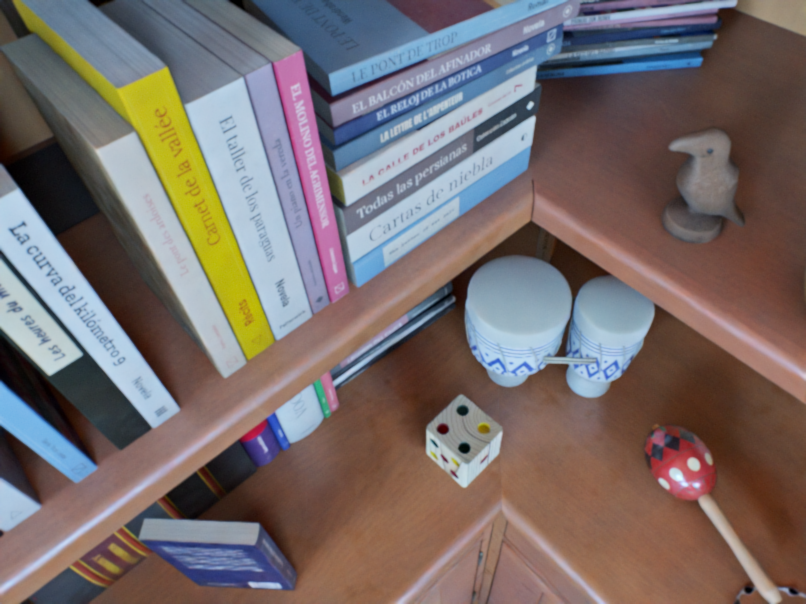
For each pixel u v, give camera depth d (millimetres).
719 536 739
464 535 756
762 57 620
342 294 459
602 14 567
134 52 276
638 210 500
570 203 508
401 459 817
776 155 532
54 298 295
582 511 765
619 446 814
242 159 324
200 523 592
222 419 404
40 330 300
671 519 754
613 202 506
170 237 321
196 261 342
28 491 368
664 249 473
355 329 445
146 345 441
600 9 570
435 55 382
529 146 515
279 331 434
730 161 435
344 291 458
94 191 374
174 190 307
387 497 787
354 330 445
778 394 848
